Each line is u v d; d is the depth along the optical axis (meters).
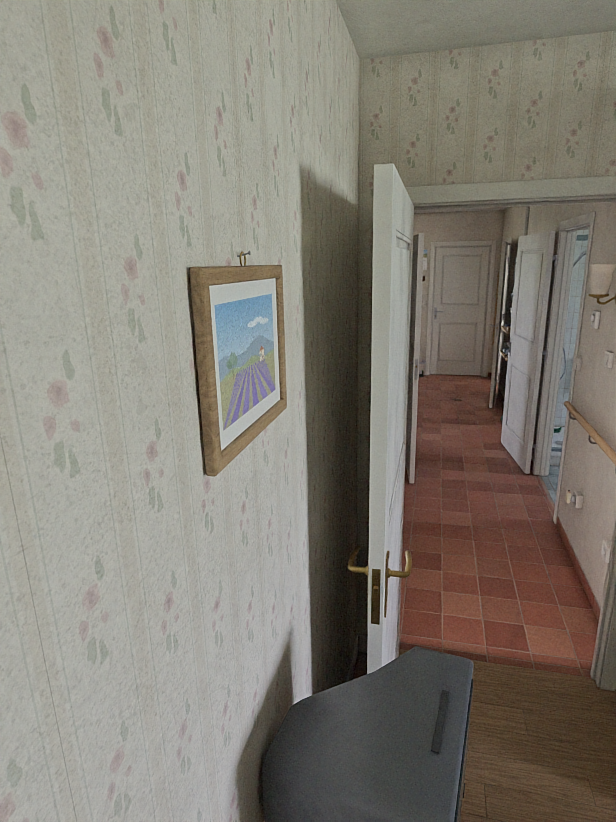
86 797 0.502
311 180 1.245
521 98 1.750
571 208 3.692
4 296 0.379
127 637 0.559
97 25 0.465
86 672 0.493
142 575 0.583
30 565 0.417
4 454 0.386
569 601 2.858
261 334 0.901
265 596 1.041
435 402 6.898
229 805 0.894
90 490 0.486
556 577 3.074
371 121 1.877
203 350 0.672
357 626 2.496
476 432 5.671
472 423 5.983
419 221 7.918
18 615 0.407
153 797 0.631
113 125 0.494
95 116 0.468
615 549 2.141
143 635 0.591
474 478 4.485
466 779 1.893
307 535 1.383
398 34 1.633
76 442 0.464
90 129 0.462
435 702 0.977
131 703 0.573
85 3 0.448
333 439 1.686
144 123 0.544
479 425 5.906
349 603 2.235
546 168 1.789
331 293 1.542
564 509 3.488
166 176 0.593
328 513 1.662
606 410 2.743
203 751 0.774
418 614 2.780
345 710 1.043
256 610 0.989
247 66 0.815
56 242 0.428
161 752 0.646
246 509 0.907
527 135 1.775
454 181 1.867
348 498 2.064
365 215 1.970
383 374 1.173
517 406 4.787
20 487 0.402
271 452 1.034
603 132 1.722
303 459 1.299
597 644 2.277
